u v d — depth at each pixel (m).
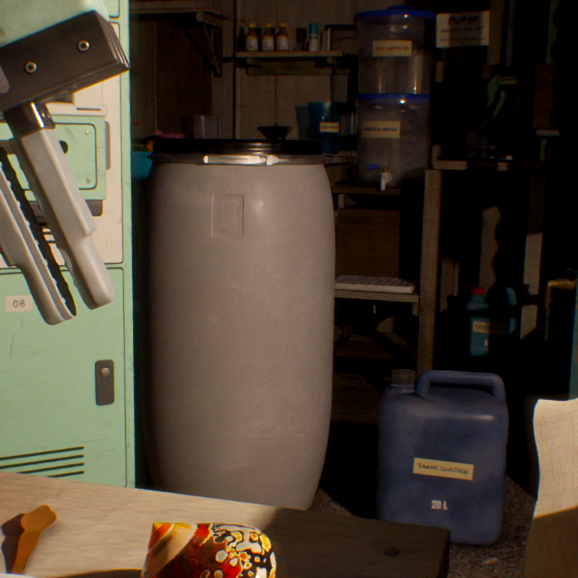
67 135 1.026
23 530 0.478
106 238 1.132
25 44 0.331
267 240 2.103
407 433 2.152
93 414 1.162
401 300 3.076
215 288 2.110
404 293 3.098
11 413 1.115
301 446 2.249
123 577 0.428
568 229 3.544
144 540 0.468
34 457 1.137
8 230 0.355
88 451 1.167
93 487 0.538
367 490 2.528
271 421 2.182
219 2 3.784
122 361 1.168
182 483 2.245
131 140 3.999
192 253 2.112
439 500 2.169
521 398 3.036
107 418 1.171
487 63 3.526
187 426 2.192
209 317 2.125
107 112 1.046
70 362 1.137
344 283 3.143
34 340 1.112
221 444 2.178
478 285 3.676
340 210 3.316
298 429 2.228
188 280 2.127
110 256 1.138
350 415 3.219
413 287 3.120
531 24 3.459
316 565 0.443
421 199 3.684
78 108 1.027
